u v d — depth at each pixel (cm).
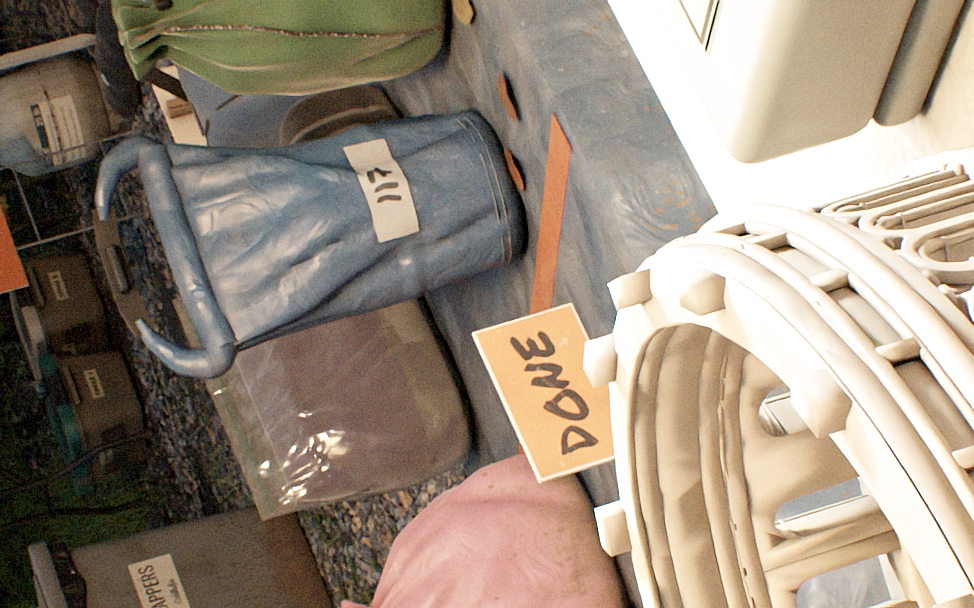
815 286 28.4
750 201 46.9
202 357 290.3
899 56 37.0
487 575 298.6
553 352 252.5
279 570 624.4
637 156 269.0
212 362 290.2
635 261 263.7
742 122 37.2
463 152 293.7
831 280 28.4
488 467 305.8
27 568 1554.3
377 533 538.4
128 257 807.6
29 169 713.3
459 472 442.7
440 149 294.0
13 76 708.2
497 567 299.0
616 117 272.2
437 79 315.7
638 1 49.3
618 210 266.4
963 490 25.9
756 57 35.9
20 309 912.1
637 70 275.0
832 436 27.7
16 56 664.2
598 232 272.5
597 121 271.8
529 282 304.3
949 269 28.4
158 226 295.8
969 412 26.5
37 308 910.6
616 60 275.7
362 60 300.1
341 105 338.0
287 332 296.4
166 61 616.3
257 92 301.2
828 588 244.9
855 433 27.0
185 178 295.8
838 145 42.2
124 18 295.5
